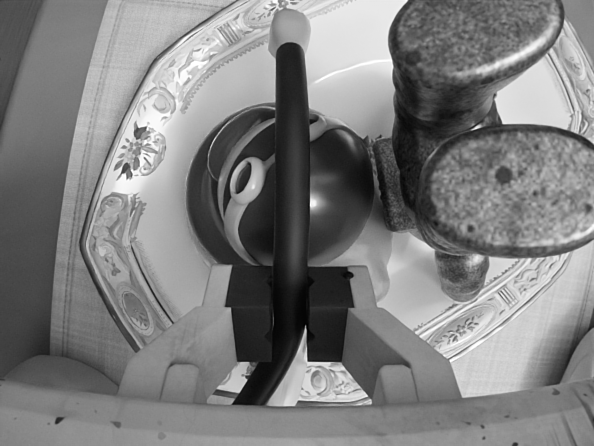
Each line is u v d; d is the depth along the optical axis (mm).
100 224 164
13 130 193
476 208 60
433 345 177
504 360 209
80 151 192
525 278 178
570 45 173
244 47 170
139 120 164
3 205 194
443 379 71
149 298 170
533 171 58
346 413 57
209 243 140
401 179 106
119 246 168
